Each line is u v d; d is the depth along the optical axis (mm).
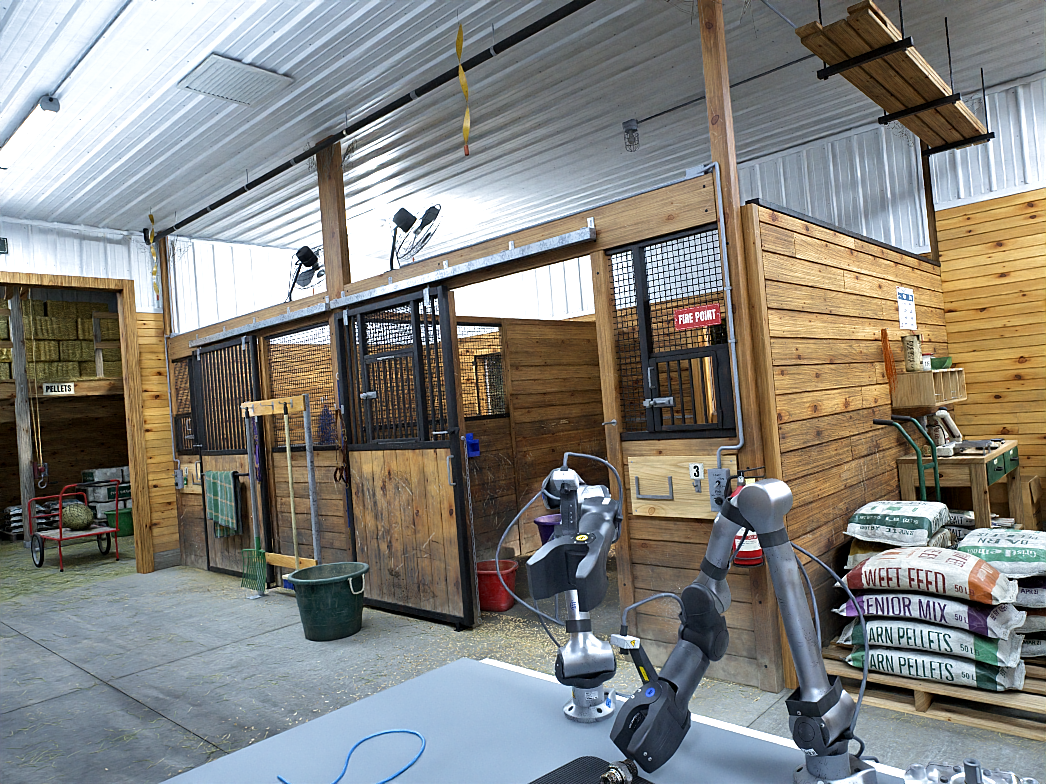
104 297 13208
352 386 5483
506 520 6851
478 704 1569
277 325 6294
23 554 9651
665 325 7863
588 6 4100
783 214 3703
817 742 1098
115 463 13149
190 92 4735
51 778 3114
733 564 3341
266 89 4703
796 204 6849
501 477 6847
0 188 6198
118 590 6858
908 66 4083
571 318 8737
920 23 4622
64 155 5594
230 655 4603
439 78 4484
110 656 4794
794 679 3381
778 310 3553
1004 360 5780
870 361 4529
